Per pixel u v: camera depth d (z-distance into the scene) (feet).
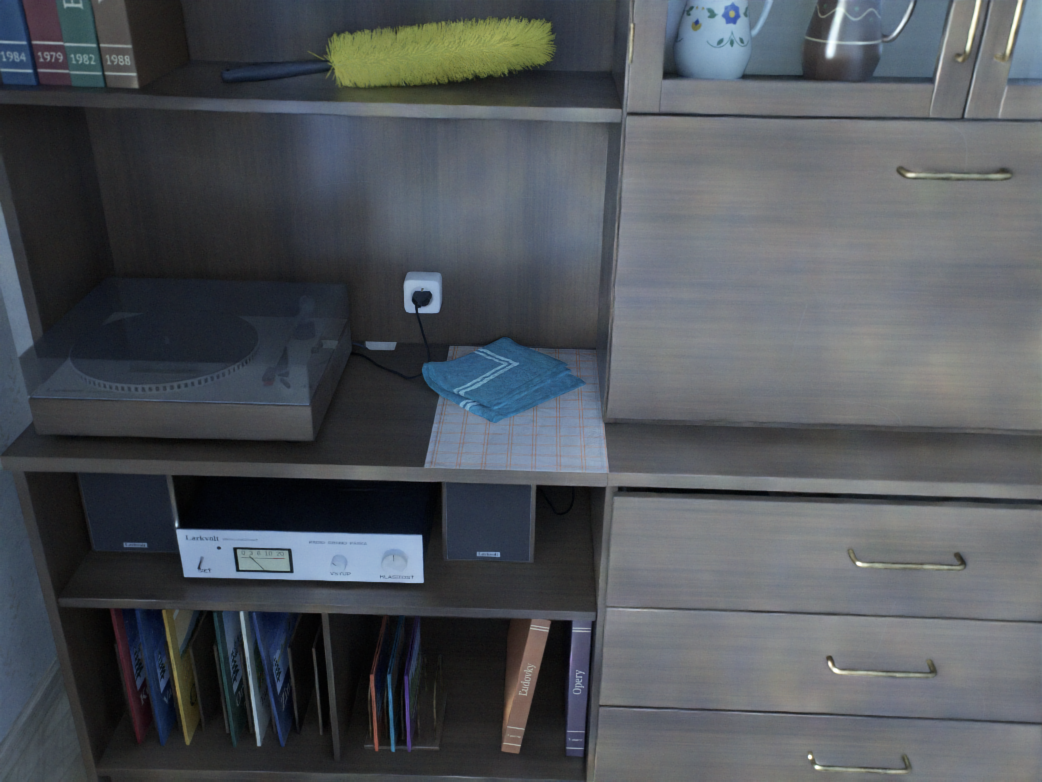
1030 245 4.820
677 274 4.924
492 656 6.922
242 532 5.437
